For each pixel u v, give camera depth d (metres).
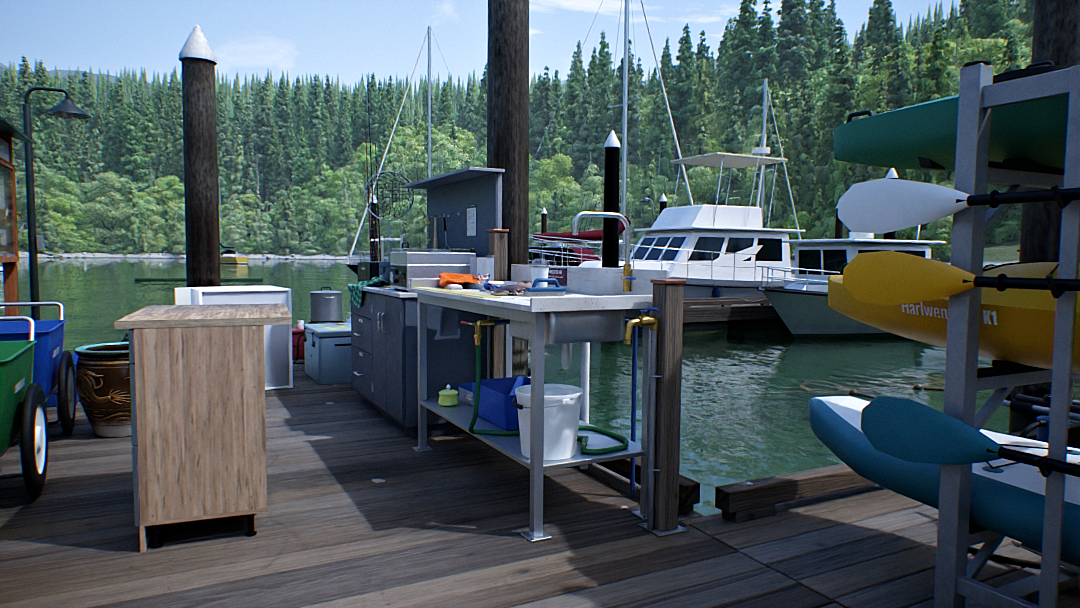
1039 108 1.926
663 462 2.811
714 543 2.741
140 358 2.566
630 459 3.245
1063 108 1.871
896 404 2.180
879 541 2.776
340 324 6.542
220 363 2.664
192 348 2.625
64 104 6.340
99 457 3.812
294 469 3.633
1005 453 1.892
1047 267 2.107
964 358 2.033
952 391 2.067
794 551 2.676
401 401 4.195
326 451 3.967
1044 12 4.425
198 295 5.418
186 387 2.627
